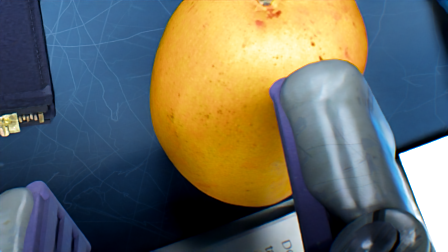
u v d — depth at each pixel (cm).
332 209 14.1
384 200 13.9
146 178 50.1
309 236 14.0
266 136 39.4
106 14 43.7
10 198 17.8
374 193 14.0
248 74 38.2
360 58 39.3
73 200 50.7
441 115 49.0
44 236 17.1
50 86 45.4
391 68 46.8
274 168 41.4
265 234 47.7
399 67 46.8
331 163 14.7
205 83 39.0
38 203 17.6
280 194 44.1
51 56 44.9
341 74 16.0
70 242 17.9
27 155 48.5
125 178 50.0
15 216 17.4
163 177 50.1
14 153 48.4
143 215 51.8
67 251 17.6
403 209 13.9
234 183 42.5
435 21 45.3
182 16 40.2
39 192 17.8
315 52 38.0
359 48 39.1
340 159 14.7
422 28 45.5
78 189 50.2
